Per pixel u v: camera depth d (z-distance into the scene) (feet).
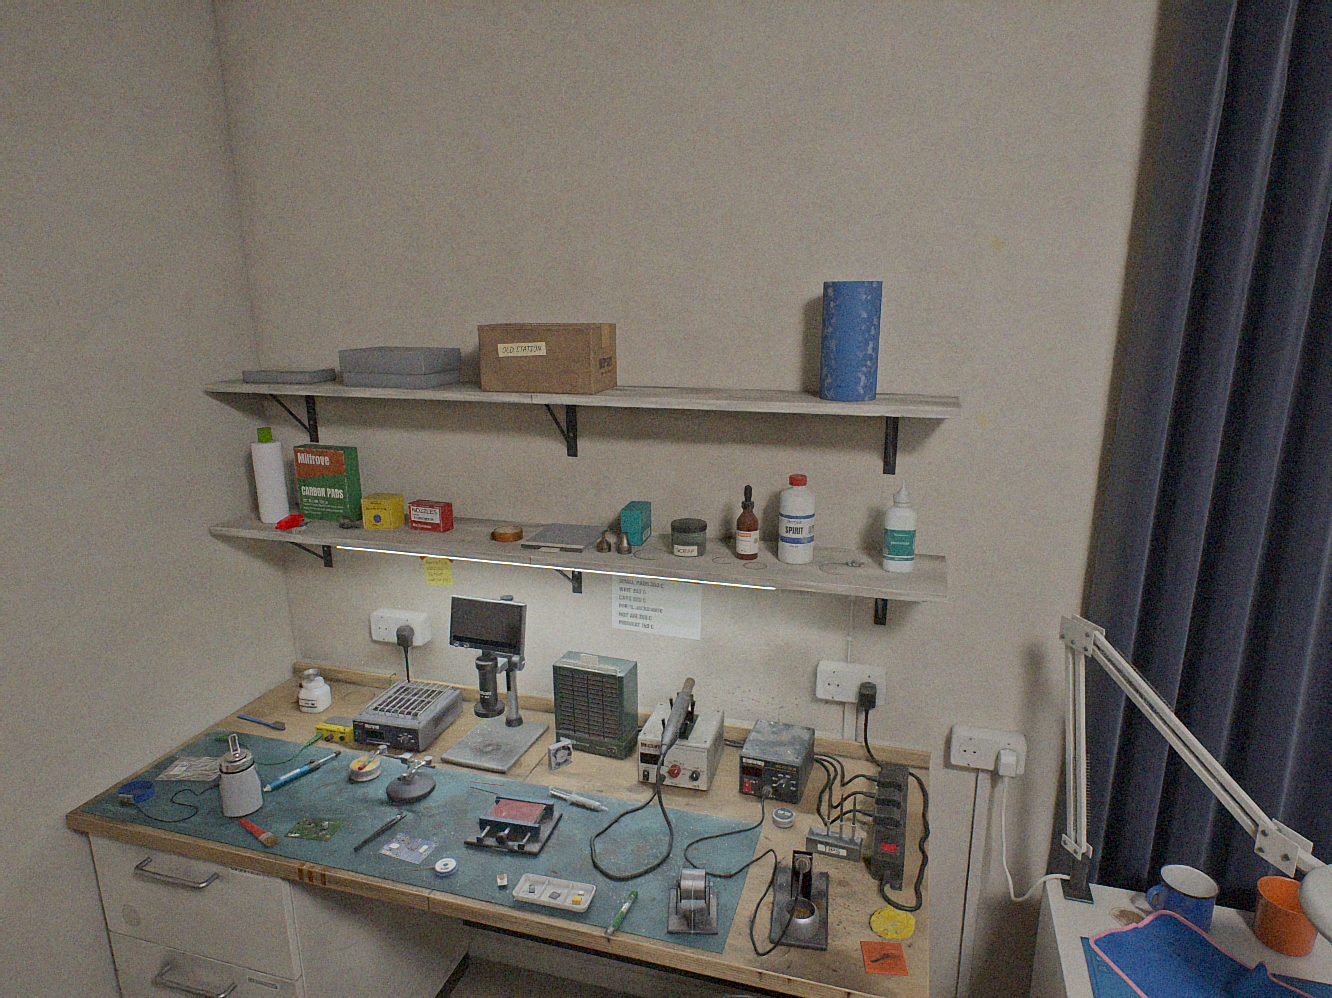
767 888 4.592
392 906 6.093
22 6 4.794
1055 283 4.910
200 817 5.247
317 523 6.300
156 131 5.664
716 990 6.853
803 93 5.054
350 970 5.665
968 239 4.986
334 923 5.468
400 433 6.443
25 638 5.051
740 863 4.805
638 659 6.319
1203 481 4.507
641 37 5.243
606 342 5.486
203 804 5.380
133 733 5.805
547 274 5.794
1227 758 5.171
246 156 6.250
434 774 5.704
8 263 4.815
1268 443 4.363
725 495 5.808
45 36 4.927
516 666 6.000
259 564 6.820
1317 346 4.330
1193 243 4.196
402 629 6.623
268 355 6.620
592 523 6.156
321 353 6.475
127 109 5.452
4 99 4.735
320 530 6.115
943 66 4.808
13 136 4.795
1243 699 5.015
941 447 5.317
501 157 5.688
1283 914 4.417
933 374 5.226
